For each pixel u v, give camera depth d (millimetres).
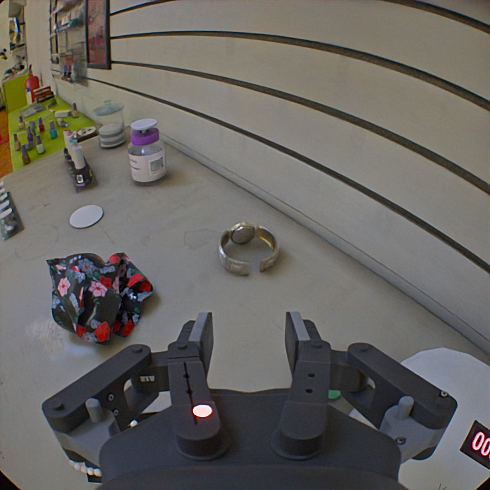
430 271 309
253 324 311
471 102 197
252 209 461
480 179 232
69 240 390
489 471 97
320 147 358
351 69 276
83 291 270
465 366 174
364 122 311
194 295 335
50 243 382
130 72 634
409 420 76
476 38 157
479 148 211
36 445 174
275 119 390
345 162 341
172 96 545
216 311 321
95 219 421
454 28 168
